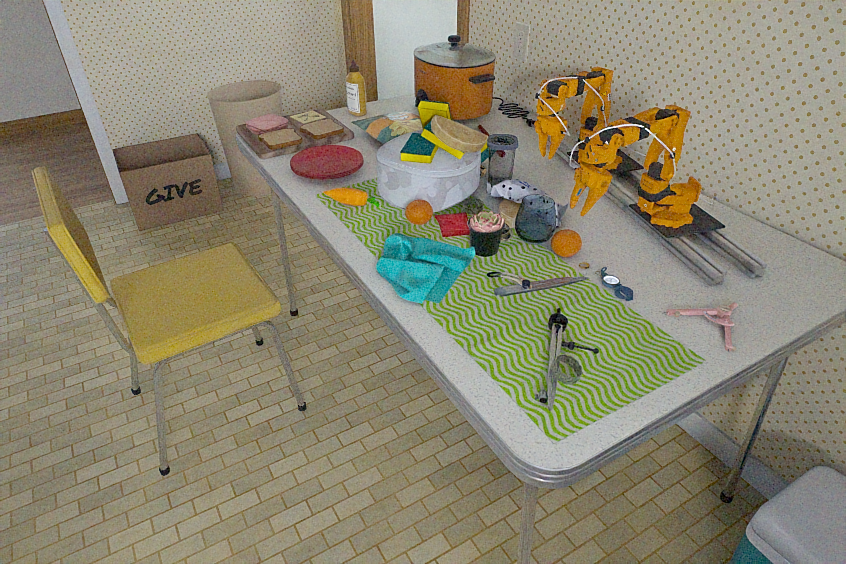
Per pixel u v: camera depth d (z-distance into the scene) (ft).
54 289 7.956
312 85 10.669
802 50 3.888
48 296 7.828
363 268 3.963
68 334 7.190
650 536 4.969
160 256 8.596
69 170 11.054
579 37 5.533
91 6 8.374
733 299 3.642
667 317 3.507
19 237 9.080
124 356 6.858
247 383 6.482
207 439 5.857
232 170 9.899
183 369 6.671
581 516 5.128
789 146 4.158
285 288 7.918
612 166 4.889
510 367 3.172
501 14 6.395
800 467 4.897
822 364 4.449
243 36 9.633
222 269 5.704
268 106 9.311
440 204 4.477
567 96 4.237
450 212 4.569
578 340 3.342
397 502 5.260
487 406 2.952
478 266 3.962
